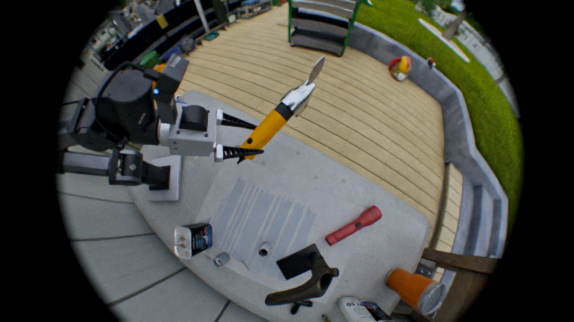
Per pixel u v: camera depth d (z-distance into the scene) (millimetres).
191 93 487
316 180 385
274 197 368
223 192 367
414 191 945
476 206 742
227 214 349
